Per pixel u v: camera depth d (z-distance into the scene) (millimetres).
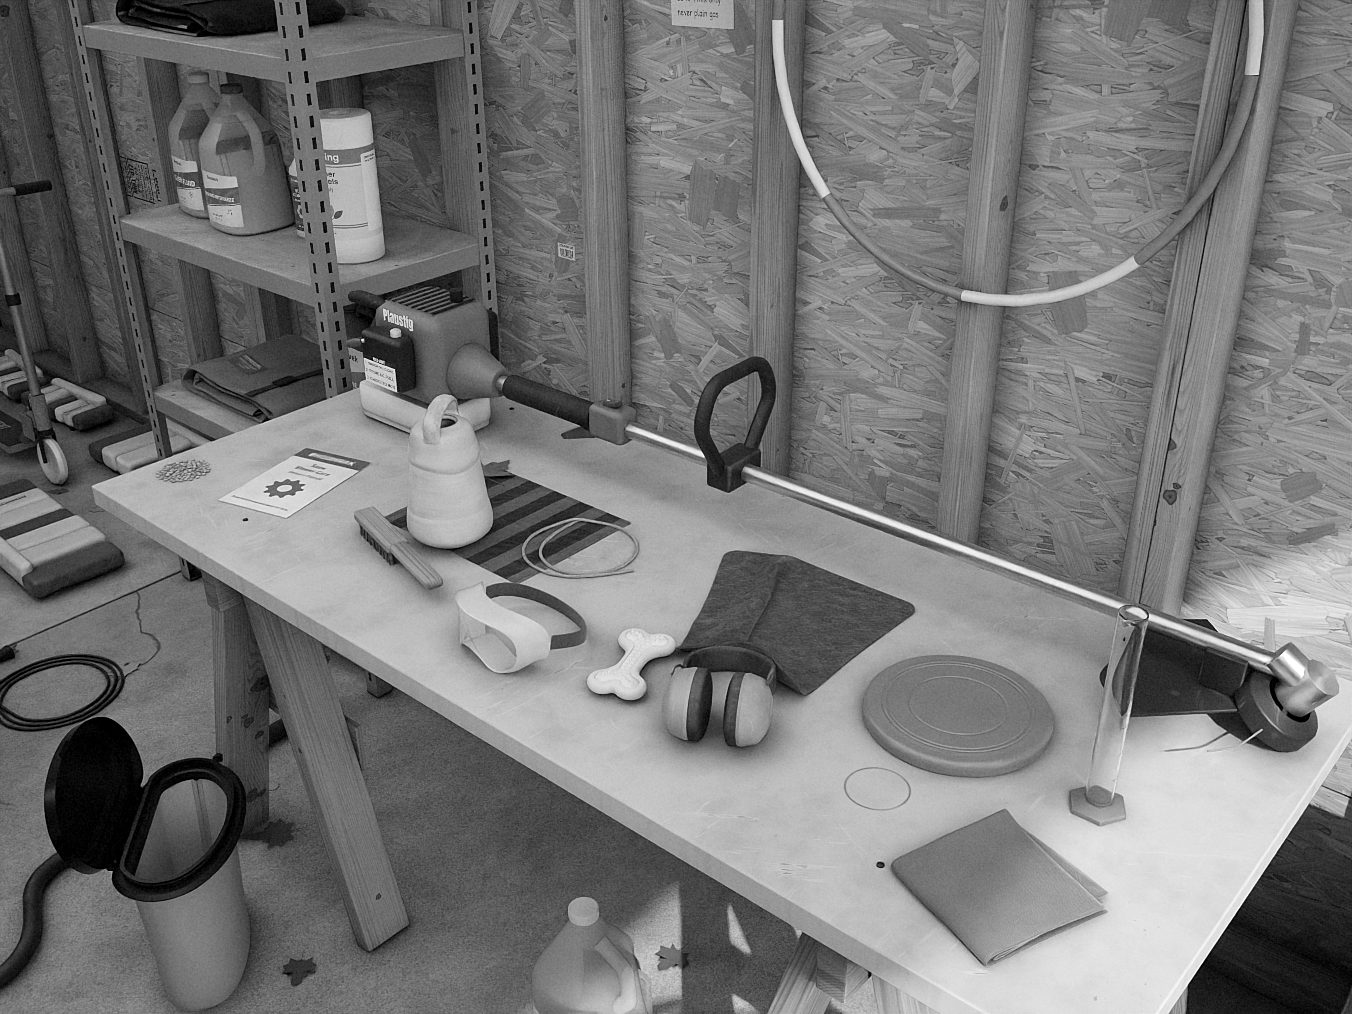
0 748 2733
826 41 2140
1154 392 1887
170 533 2013
